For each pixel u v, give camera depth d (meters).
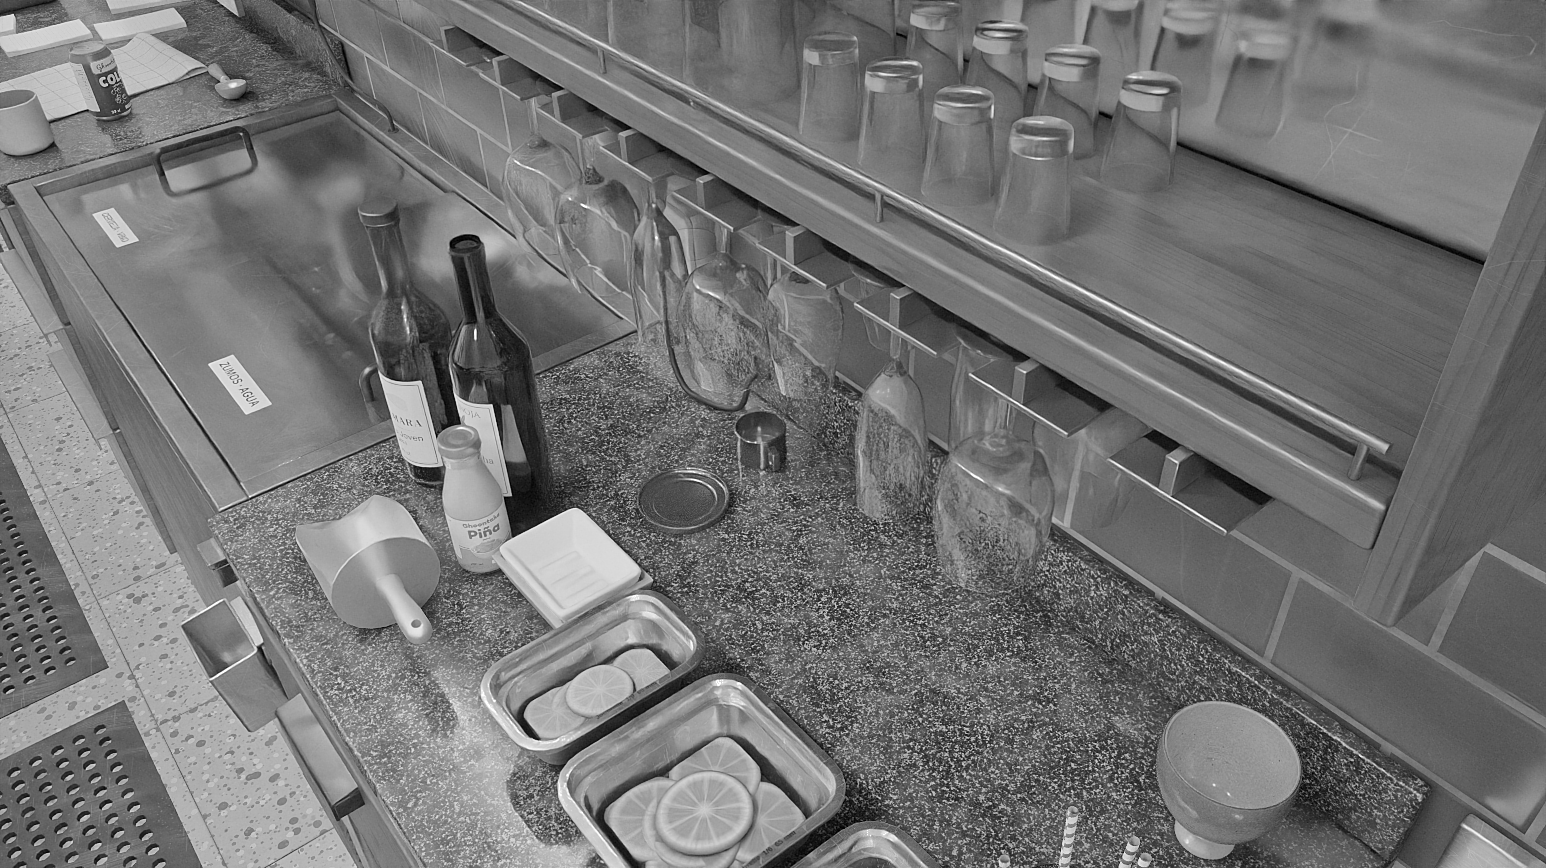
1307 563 0.861
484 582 1.142
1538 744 0.772
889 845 0.850
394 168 1.882
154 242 1.720
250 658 1.370
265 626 1.224
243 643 1.485
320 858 1.938
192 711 2.179
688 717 0.953
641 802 0.919
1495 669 0.775
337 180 1.855
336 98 2.057
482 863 0.911
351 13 1.963
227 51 2.239
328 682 1.053
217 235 1.730
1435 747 0.838
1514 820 0.811
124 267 1.667
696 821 0.897
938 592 1.114
